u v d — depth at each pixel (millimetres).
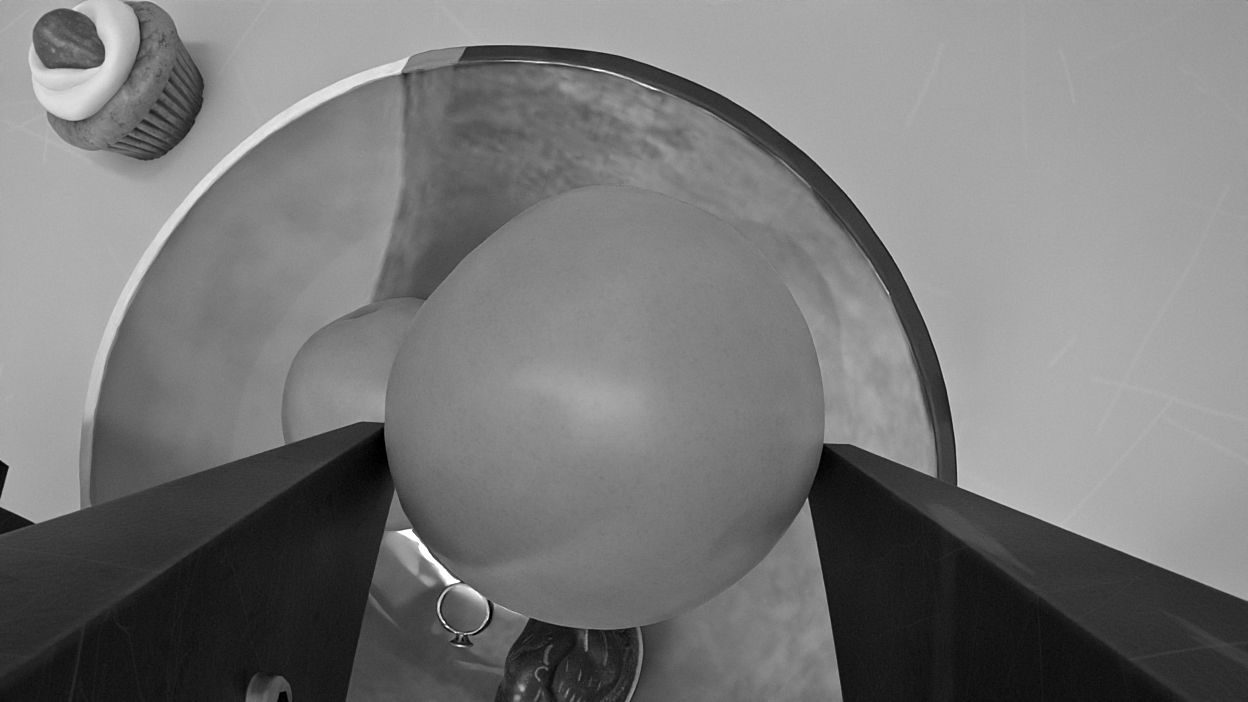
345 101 181
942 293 248
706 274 85
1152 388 237
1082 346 241
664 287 82
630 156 199
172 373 188
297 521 71
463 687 218
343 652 84
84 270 269
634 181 206
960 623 60
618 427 77
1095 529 231
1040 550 58
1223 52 256
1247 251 242
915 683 67
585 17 271
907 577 73
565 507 78
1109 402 238
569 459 77
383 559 232
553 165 211
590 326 79
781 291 96
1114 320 242
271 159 183
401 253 227
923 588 69
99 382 164
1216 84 254
